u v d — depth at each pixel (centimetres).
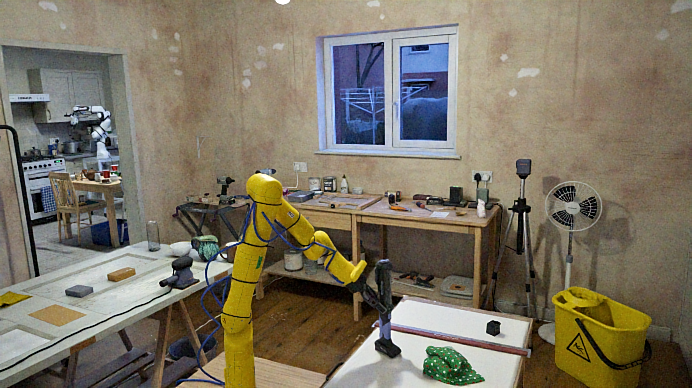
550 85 319.2
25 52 683.1
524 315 354.0
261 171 378.9
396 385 151.8
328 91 413.2
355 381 154.5
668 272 307.4
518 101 330.3
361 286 164.2
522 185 309.5
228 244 253.6
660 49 287.8
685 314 292.1
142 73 387.9
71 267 250.4
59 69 694.1
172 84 416.5
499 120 338.5
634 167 305.4
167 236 422.9
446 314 199.8
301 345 321.4
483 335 181.7
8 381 151.2
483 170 350.2
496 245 355.9
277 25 408.6
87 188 554.9
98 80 752.7
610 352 252.6
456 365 155.8
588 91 309.5
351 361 166.3
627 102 300.6
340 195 377.5
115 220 545.8
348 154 395.9
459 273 373.6
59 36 325.8
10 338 178.0
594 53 304.0
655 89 292.6
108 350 321.4
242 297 146.6
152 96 398.3
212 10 437.6
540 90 322.6
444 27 357.9
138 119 387.5
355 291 164.8
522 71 325.6
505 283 358.1
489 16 328.9
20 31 303.5
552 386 269.6
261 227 143.3
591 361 263.3
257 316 366.0
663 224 303.8
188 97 434.1
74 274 242.9
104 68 795.4
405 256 392.6
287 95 416.9
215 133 463.2
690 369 276.3
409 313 201.6
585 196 321.8
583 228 326.0
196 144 446.8
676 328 311.1
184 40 425.3
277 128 428.3
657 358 294.9
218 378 166.8
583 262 330.0
